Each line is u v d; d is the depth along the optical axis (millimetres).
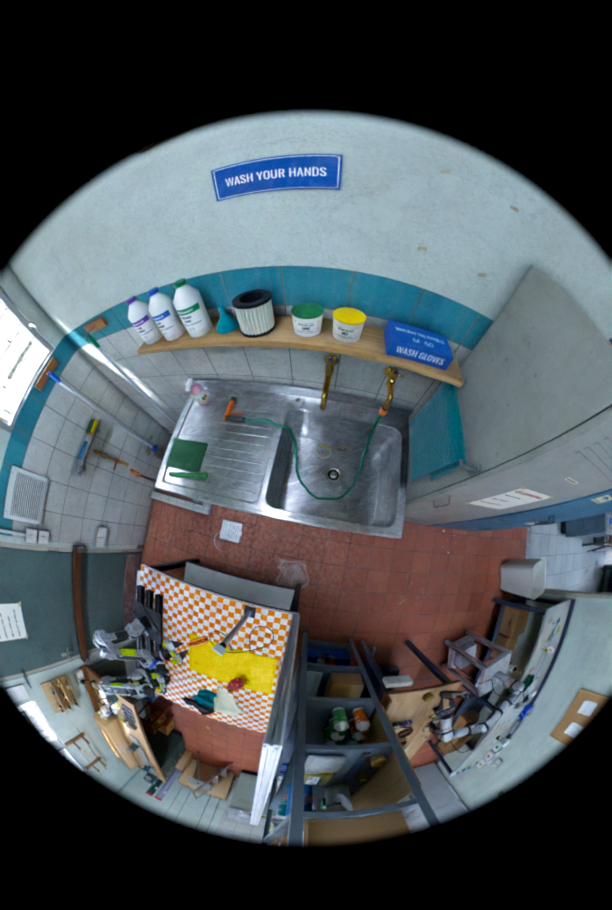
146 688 489
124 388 1086
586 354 98
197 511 1695
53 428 607
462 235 168
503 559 1602
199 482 906
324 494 1174
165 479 909
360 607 1551
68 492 792
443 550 1661
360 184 121
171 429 1794
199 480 909
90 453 961
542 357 220
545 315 165
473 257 212
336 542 1697
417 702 659
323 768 261
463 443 504
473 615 1464
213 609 915
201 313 479
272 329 543
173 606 905
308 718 623
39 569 477
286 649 570
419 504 904
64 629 526
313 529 1724
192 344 555
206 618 899
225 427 977
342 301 492
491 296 291
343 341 533
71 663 427
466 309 375
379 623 1505
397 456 977
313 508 1154
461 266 255
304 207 205
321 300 501
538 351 227
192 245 286
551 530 1644
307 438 1258
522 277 174
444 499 738
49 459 613
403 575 1615
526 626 1136
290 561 1656
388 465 1086
